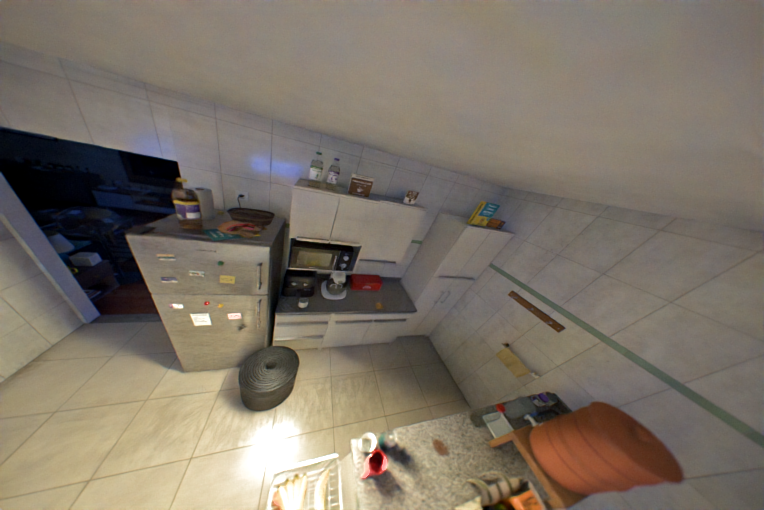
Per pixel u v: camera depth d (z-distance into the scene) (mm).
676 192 564
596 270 1316
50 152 3524
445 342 2485
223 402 1595
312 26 235
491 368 1880
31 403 1349
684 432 947
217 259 1104
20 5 404
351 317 1922
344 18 208
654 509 988
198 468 1260
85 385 1496
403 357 2392
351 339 2180
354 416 1716
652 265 1109
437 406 1956
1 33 730
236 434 1443
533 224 1731
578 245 1423
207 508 1136
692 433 928
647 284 1115
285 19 235
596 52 144
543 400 1318
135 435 1326
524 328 1668
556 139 395
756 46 136
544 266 1603
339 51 274
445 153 895
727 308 898
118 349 1766
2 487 1051
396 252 1852
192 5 254
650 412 1042
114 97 1069
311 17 220
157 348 1849
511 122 367
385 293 2225
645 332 1096
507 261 1898
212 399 1596
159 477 1195
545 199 1673
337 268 1669
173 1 256
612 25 122
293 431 1532
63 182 3535
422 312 2331
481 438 1096
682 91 191
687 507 912
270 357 1601
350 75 341
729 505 831
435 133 587
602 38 132
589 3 113
